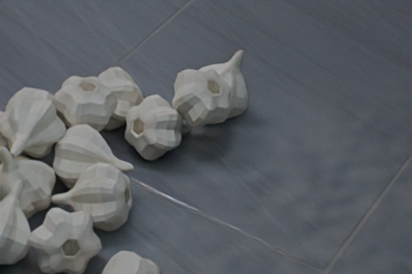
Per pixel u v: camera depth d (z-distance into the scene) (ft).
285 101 3.516
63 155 3.094
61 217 2.860
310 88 3.568
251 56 3.687
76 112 3.145
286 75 3.615
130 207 3.080
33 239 2.859
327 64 3.664
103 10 3.865
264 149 3.344
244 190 3.210
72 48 3.698
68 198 3.059
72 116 3.150
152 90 3.541
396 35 3.794
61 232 2.844
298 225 3.110
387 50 3.729
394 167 3.298
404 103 3.522
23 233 2.899
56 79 3.573
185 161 3.296
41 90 3.294
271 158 3.315
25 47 3.696
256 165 3.290
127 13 3.855
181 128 3.335
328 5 3.918
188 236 3.064
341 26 3.825
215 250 3.027
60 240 2.843
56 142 3.346
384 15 3.880
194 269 2.974
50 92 3.523
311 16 3.866
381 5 3.926
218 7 3.893
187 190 3.204
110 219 2.986
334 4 3.924
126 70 3.615
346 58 3.691
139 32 3.774
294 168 3.285
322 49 3.725
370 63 3.673
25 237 2.899
